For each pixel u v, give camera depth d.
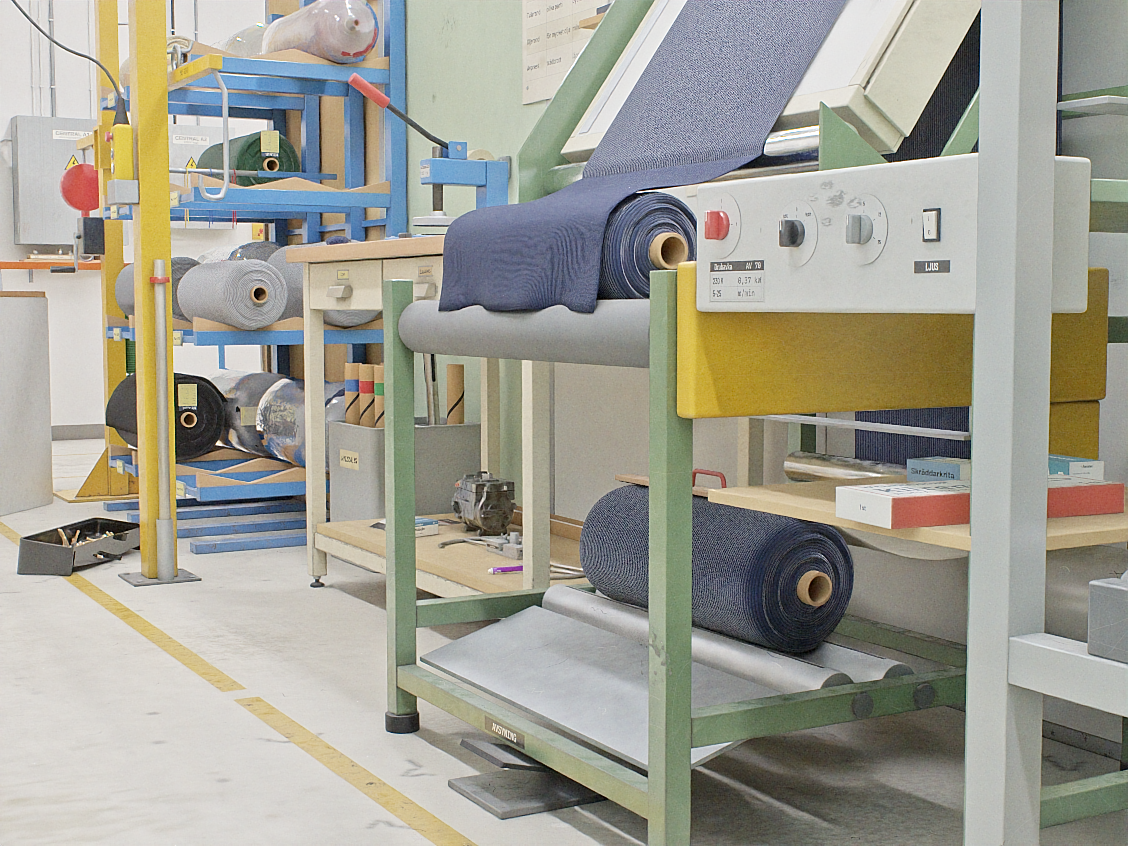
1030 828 1.335
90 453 7.676
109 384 5.854
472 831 2.185
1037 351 1.301
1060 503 1.632
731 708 2.000
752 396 1.917
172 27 8.547
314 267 3.942
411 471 2.661
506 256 2.296
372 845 2.130
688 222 2.125
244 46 5.273
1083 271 1.508
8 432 5.449
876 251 1.572
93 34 8.359
